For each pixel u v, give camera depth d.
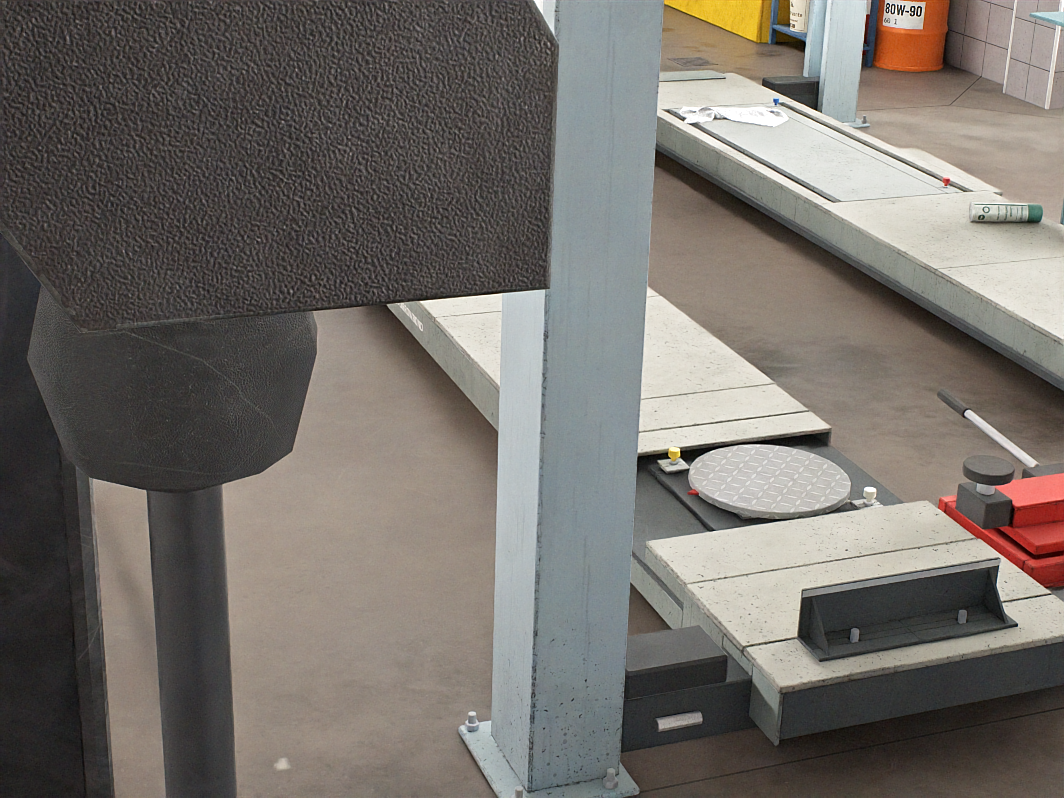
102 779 0.968
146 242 0.210
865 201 6.271
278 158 0.212
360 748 3.359
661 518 3.991
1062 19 6.197
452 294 0.227
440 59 0.215
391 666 3.637
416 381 5.081
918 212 6.162
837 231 6.116
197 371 0.297
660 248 6.321
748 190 6.699
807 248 6.376
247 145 0.210
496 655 3.304
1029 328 5.155
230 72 0.206
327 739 3.384
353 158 0.215
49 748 0.954
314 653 3.675
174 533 0.327
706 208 6.810
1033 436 4.850
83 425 0.305
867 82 9.017
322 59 0.210
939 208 6.217
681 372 4.688
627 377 2.971
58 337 0.301
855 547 3.778
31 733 0.947
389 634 3.756
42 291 0.307
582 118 2.769
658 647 3.336
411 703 3.510
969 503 3.888
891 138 7.937
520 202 0.225
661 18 2.755
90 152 0.204
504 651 3.256
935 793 3.282
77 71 0.200
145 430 0.301
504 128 0.221
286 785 3.242
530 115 0.222
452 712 3.485
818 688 3.282
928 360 5.366
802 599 3.370
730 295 5.868
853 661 3.340
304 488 4.404
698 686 3.316
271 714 3.458
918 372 5.270
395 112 0.215
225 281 0.215
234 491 4.376
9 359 0.868
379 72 0.213
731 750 3.392
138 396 0.297
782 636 3.418
